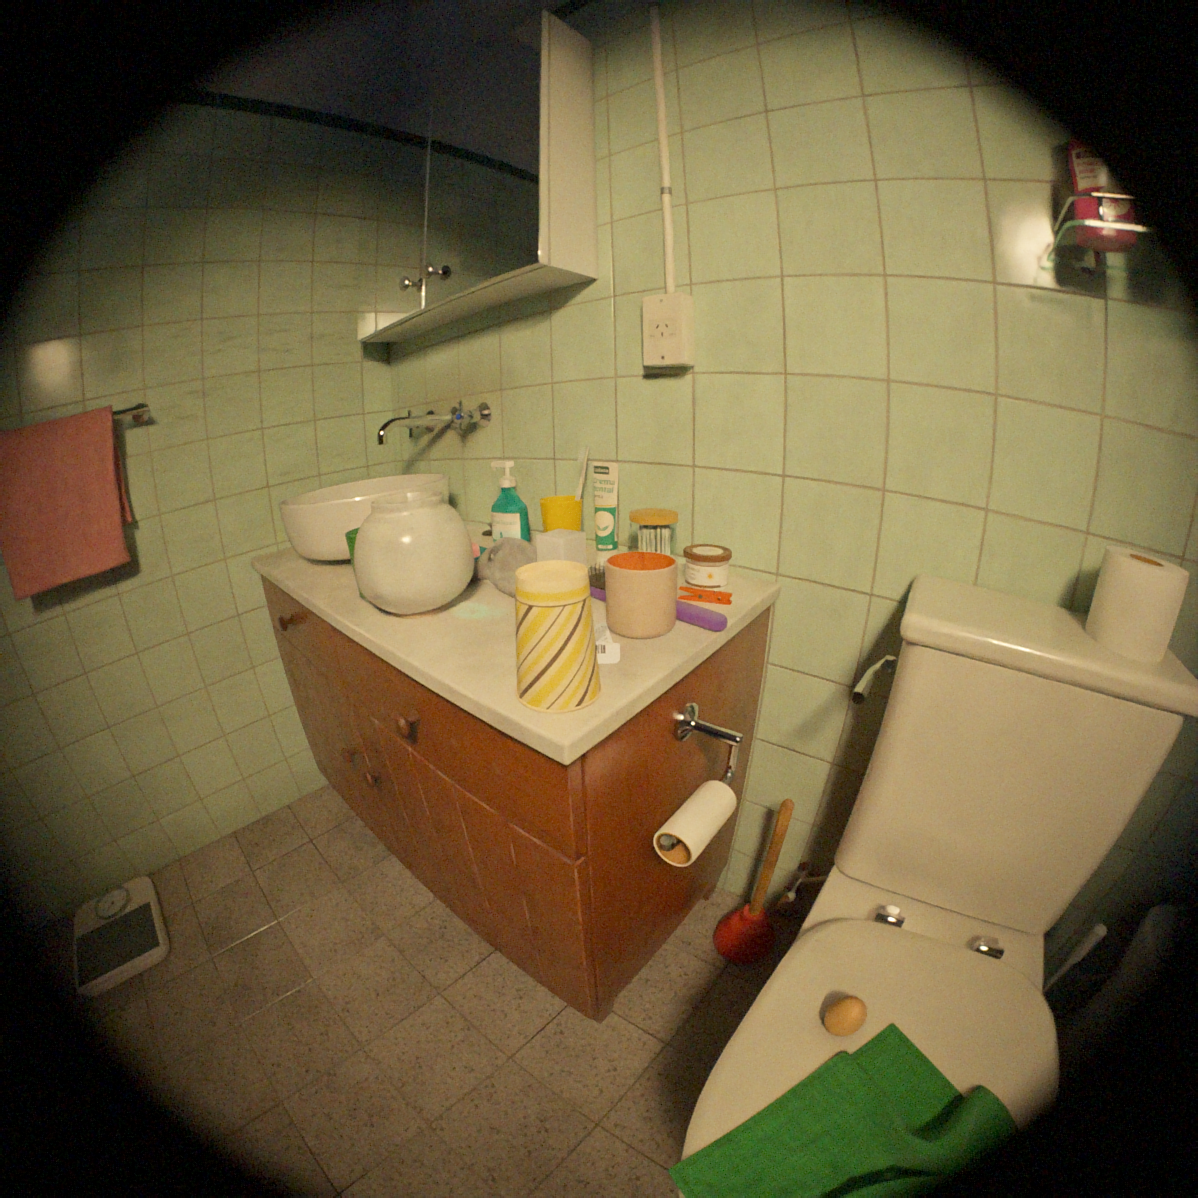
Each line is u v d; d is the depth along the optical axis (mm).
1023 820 387
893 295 476
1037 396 402
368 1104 489
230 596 1004
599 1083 577
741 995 732
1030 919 387
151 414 734
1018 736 381
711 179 552
